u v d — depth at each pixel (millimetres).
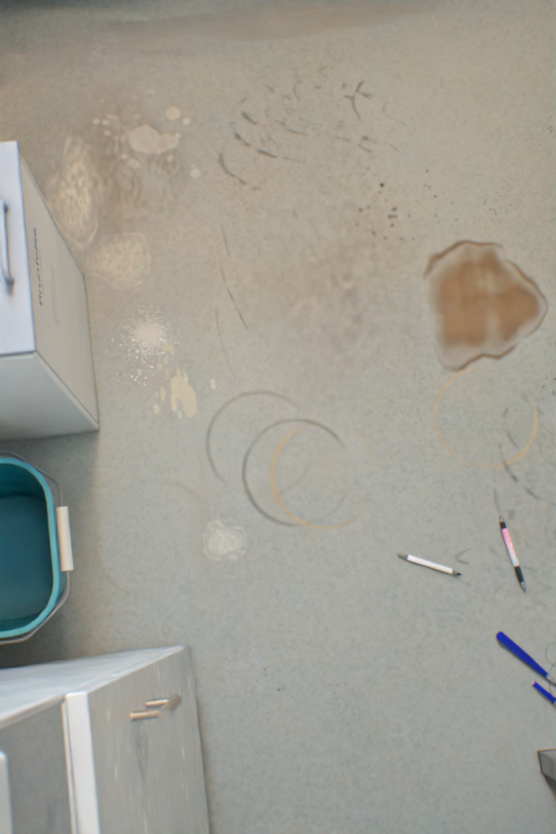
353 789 1910
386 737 1927
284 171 2122
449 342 2062
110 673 1001
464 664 1952
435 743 1926
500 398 2043
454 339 2063
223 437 2023
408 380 2048
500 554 1989
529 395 2045
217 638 1955
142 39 2170
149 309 2067
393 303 2075
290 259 2089
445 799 1909
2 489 1936
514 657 1955
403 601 1971
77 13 2179
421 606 1970
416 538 1993
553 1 2197
